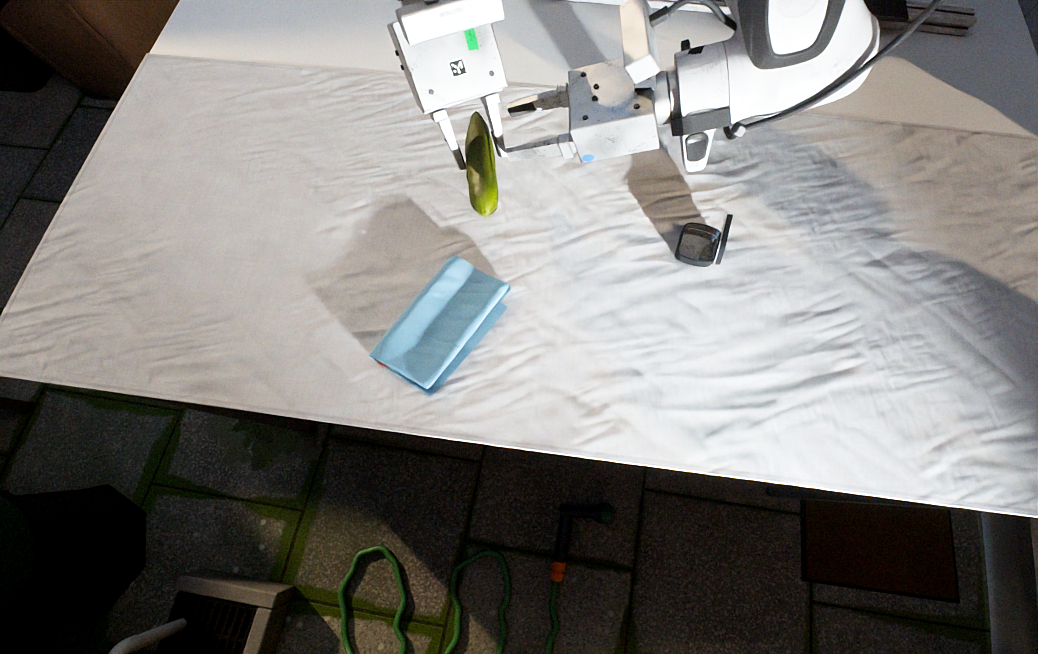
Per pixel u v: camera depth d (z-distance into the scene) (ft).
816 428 1.820
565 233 2.107
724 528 4.319
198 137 2.306
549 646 3.984
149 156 2.272
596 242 2.091
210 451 4.589
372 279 2.044
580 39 2.490
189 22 2.567
